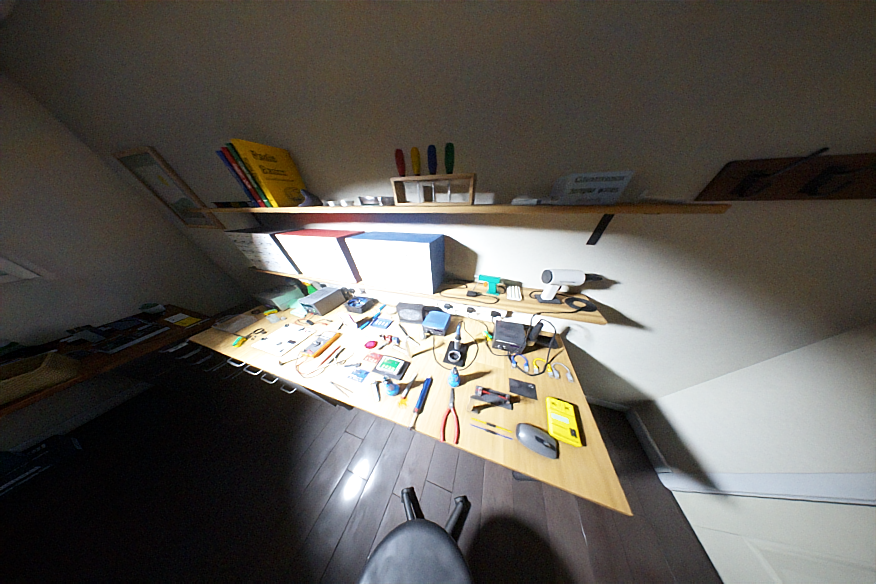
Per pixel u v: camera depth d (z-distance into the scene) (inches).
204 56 20.48
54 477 35.09
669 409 34.52
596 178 13.03
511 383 24.17
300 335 33.09
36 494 33.06
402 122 19.03
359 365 27.12
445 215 24.46
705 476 27.53
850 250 15.53
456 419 20.21
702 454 28.73
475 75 15.33
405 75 16.60
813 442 20.08
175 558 26.80
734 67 11.75
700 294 21.44
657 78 12.85
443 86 16.34
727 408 27.06
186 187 36.59
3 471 33.05
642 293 23.45
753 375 25.25
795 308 19.52
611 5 11.61
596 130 15.34
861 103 11.30
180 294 53.93
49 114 34.68
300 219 33.51
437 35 14.52
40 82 30.37
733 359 25.84
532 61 13.97
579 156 16.71
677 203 13.67
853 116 11.65
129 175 40.73
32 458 35.25
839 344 19.76
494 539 27.74
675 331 25.65
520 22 13.01
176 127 28.14
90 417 44.18
